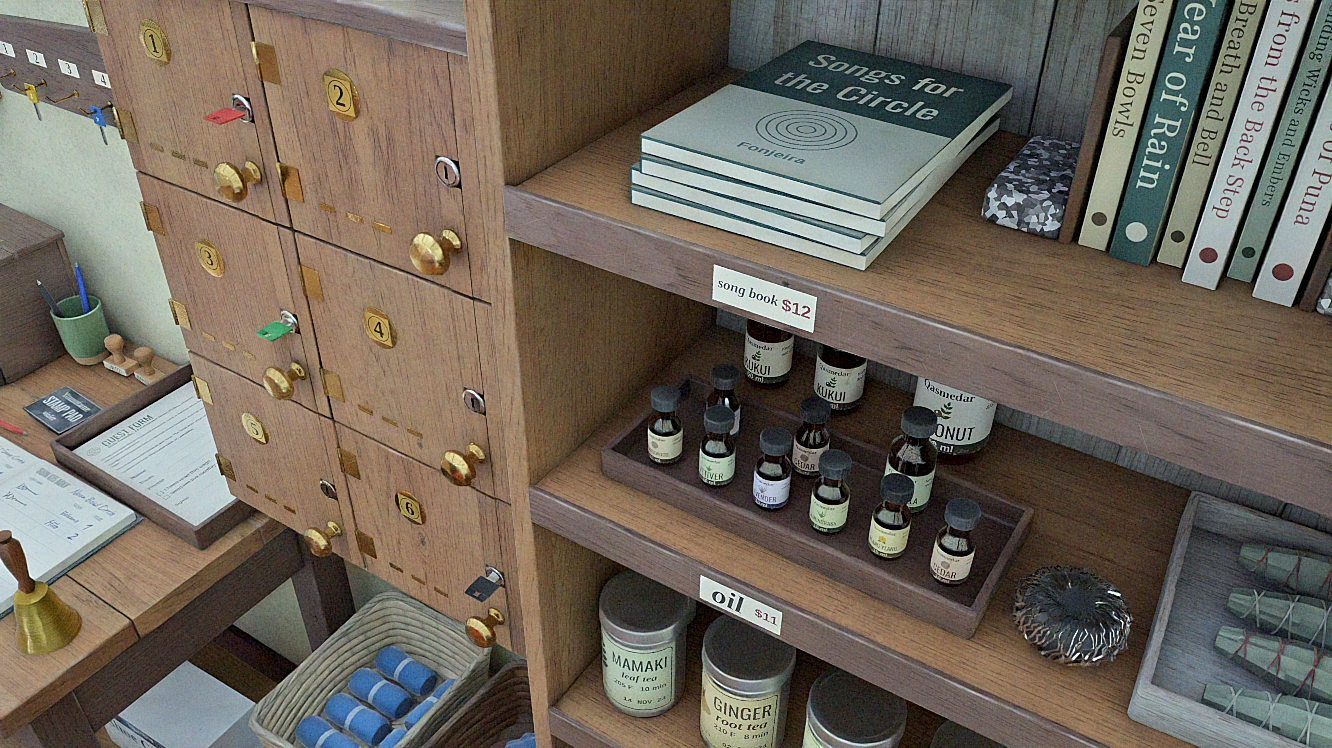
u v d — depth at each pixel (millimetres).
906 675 660
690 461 805
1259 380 496
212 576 1272
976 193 654
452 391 866
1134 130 555
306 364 969
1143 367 503
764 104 649
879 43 756
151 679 1307
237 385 1061
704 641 859
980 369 523
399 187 777
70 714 1201
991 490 791
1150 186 560
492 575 970
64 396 1497
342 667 1457
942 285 562
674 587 743
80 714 1213
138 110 915
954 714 654
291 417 1033
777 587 708
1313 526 756
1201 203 559
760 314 580
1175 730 611
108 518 1296
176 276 1020
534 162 661
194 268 994
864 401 878
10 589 1197
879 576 688
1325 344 523
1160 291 562
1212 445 476
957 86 681
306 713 1414
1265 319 541
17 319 1523
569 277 738
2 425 1456
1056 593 665
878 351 551
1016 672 653
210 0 789
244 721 1646
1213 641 668
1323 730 578
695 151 591
